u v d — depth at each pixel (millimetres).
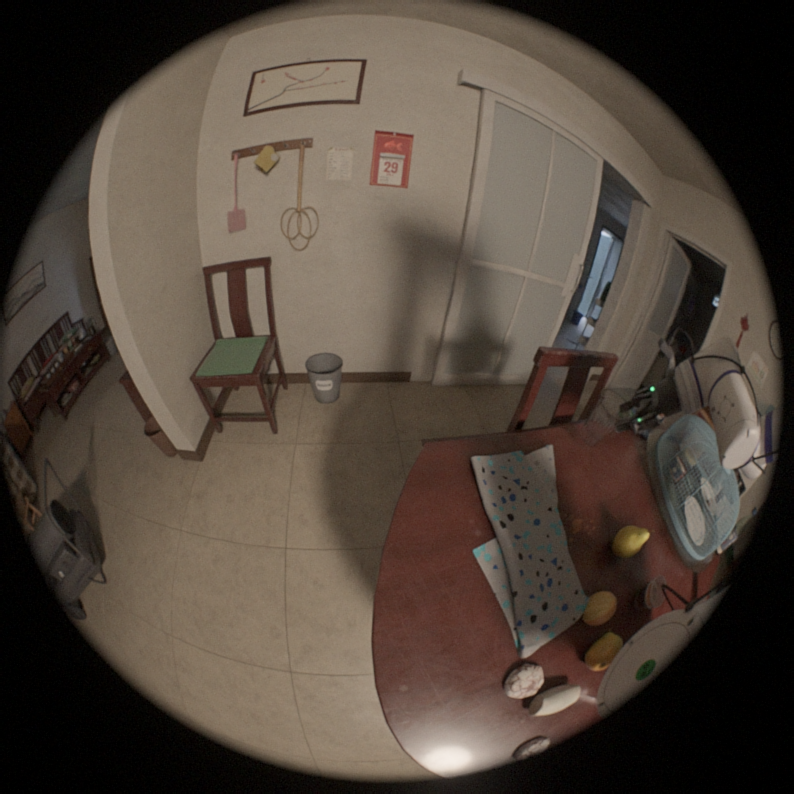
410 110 683
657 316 1516
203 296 1130
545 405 1791
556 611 211
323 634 597
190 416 1052
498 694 111
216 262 1074
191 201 751
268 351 1228
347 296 1374
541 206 1023
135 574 468
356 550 918
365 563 875
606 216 2468
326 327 1486
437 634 214
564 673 104
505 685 122
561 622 192
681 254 943
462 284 1339
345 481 1187
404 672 164
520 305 1483
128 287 513
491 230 1140
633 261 1262
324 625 631
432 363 1782
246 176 803
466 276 1307
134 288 551
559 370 2267
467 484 416
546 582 250
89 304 1700
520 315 1536
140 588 427
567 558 285
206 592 597
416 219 1122
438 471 436
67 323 1218
